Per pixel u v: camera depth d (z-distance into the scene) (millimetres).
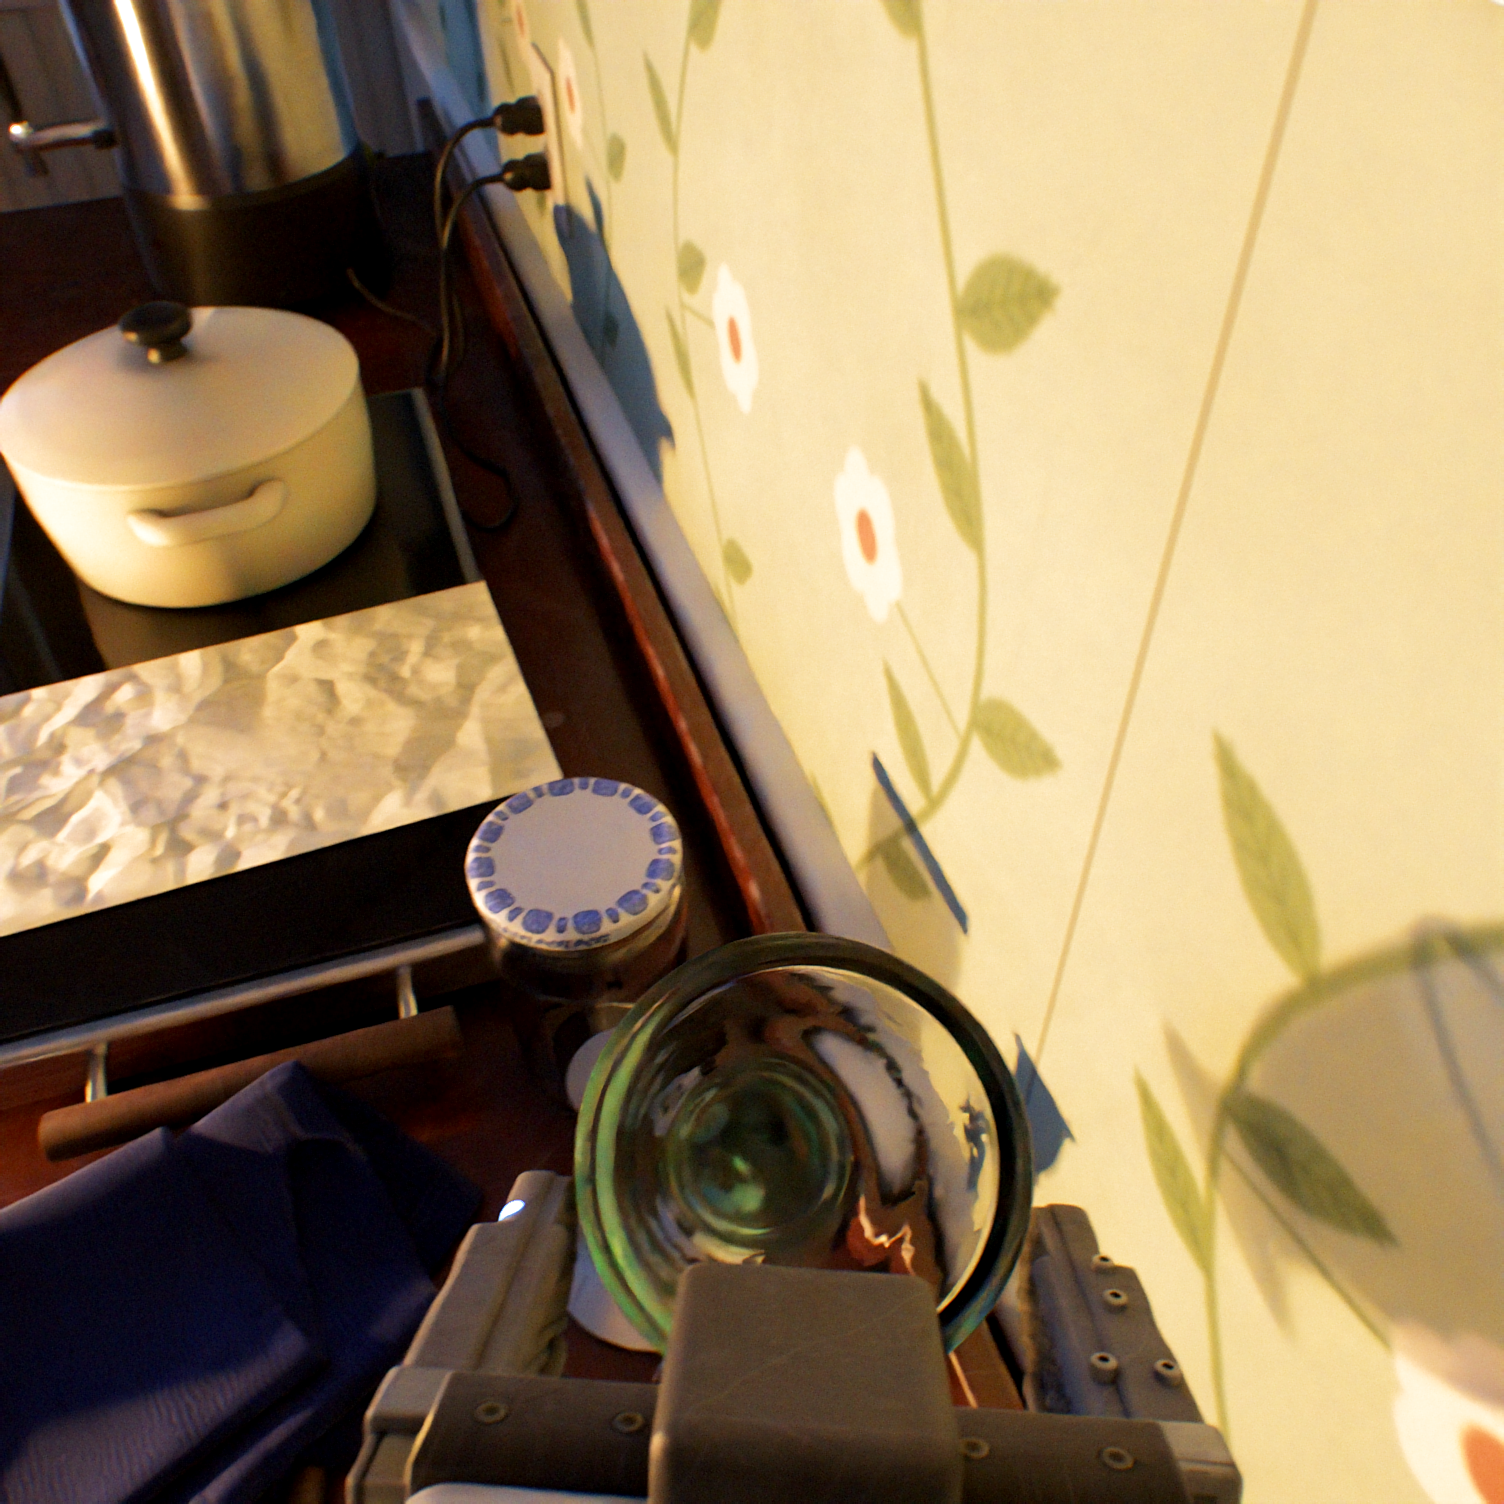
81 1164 605
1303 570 263
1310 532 258
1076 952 412
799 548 599
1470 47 197
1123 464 318
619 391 938
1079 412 332
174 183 1088
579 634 860
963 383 393
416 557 837
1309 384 248
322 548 817
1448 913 246
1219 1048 341
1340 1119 296
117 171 1125
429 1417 168
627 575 804
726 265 603
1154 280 288
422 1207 578
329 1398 503
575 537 936
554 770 698
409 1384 187
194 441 743
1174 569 307
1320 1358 329
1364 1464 321
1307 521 258
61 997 607
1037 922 436
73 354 808
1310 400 249
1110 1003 397
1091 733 367
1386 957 267
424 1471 159
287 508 777
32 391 786
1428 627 234
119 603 814
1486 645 222
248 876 655
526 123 927
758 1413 137
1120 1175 420
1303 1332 334
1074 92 300
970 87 346
